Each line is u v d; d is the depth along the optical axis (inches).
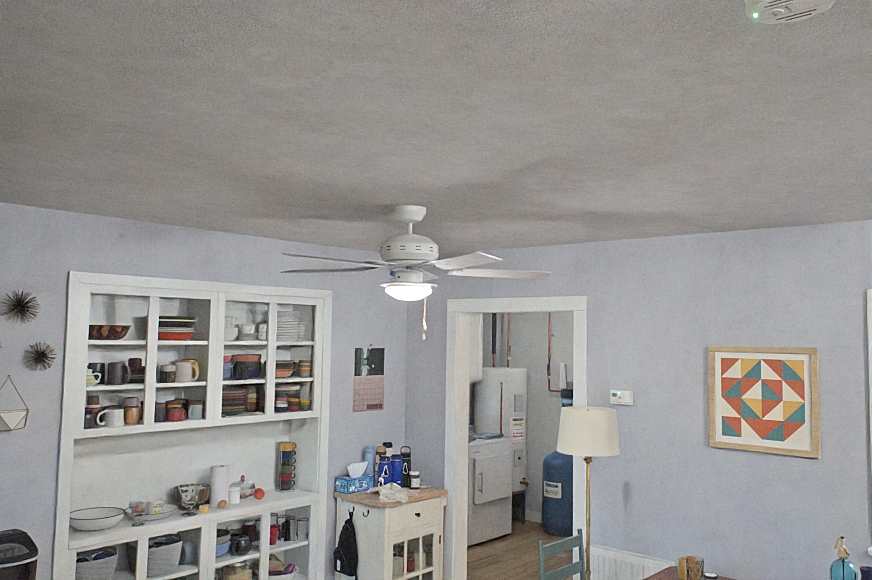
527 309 188.10
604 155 94.44
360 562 186.28
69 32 58.86
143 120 82.53
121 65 65.76
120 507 163.93
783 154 92.86
